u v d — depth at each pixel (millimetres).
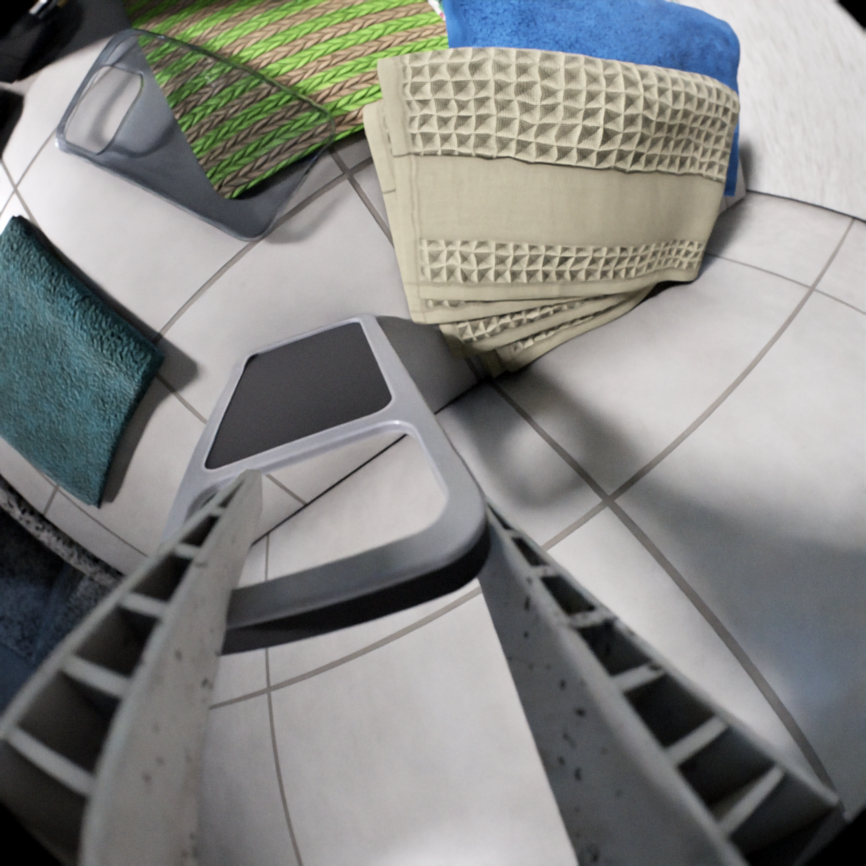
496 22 78
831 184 114
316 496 233
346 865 57
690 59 78
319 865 57
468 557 57
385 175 138
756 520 88
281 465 87
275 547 224
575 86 81
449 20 79
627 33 71
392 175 137
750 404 115
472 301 176
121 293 128
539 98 88
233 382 141
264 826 76
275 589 52
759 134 153
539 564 61
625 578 106
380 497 204
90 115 68
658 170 108
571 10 69
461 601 134
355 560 55
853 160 74
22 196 68
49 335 112
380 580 52
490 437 191
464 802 72
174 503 77
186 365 161
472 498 62
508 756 80
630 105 81
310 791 90
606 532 122
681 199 123
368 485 218
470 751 87
